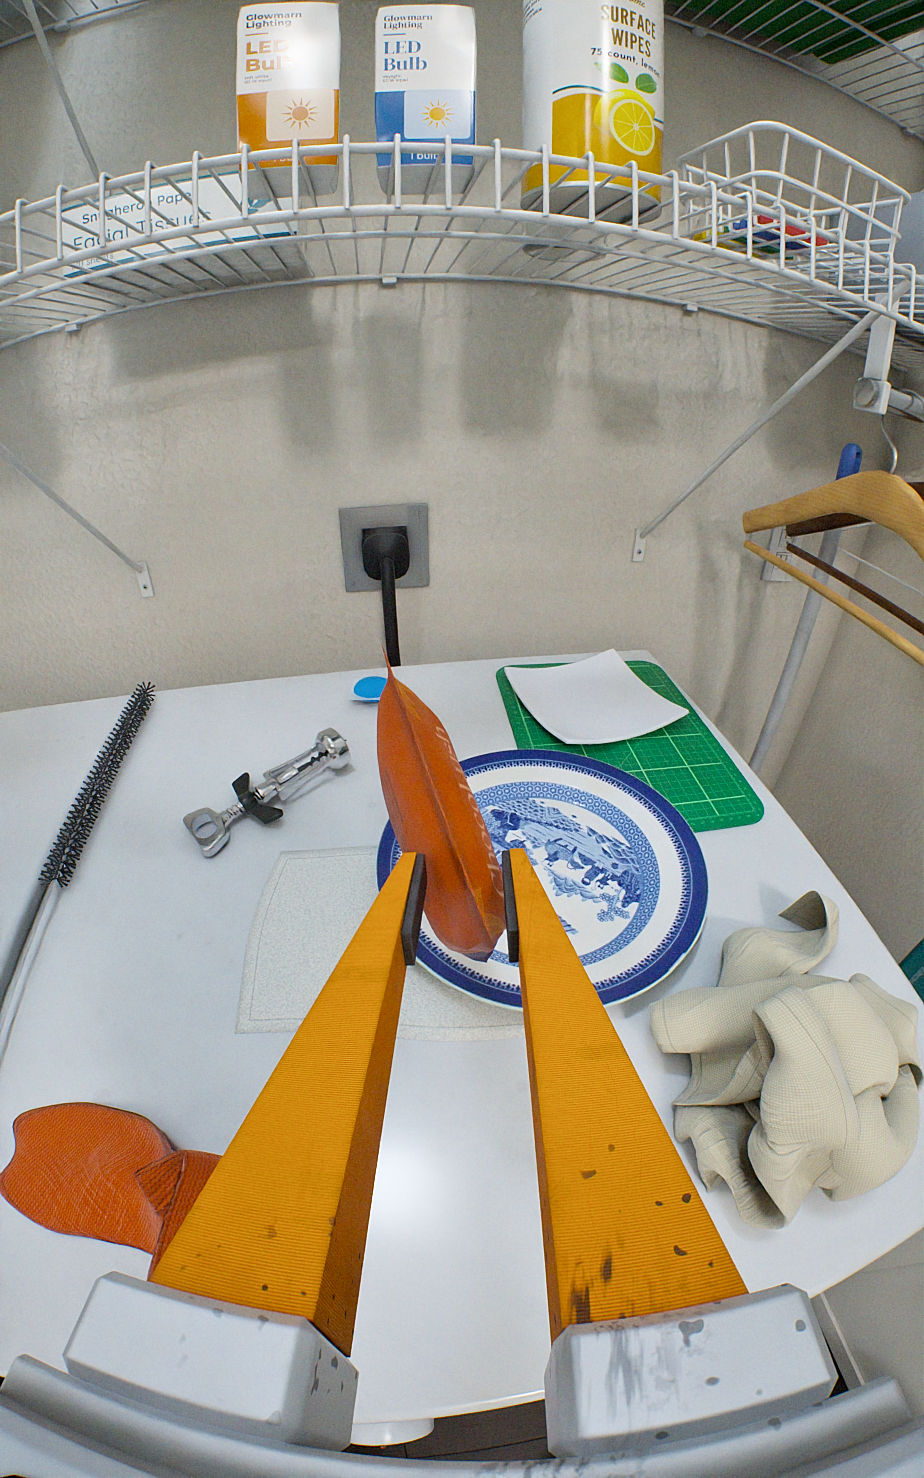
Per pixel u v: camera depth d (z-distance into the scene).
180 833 0.431
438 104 0.184
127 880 0.385
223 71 0.289
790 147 0.395
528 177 0.247
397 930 0.097
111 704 0.598
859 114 0.346
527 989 0.080
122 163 0.330
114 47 0.230
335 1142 0.052
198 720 0.570
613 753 0.523
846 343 0.306
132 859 0.403
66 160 0.305
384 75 0.170
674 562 0.767
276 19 0.130
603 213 0.271
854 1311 0.500
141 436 0.534
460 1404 0.134
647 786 0.445
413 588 0.728
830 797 0.957
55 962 0.315
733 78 0.337
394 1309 0.173
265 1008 0.309
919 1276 0.406
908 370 0.594
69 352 0.448
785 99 0.349
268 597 0.696
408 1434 0.139
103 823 0.434
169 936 0.347
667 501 0.706
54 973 0.308
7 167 0.282
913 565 0.692
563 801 0.456
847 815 0.909
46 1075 0.247
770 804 0.465
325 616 0.729
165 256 0.296
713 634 0.858
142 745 0.531
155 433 0.537
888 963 0.318
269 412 0.555
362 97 0.343
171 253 0.317
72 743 0.532
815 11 0.200
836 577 0.555
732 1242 0.190
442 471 0.638
